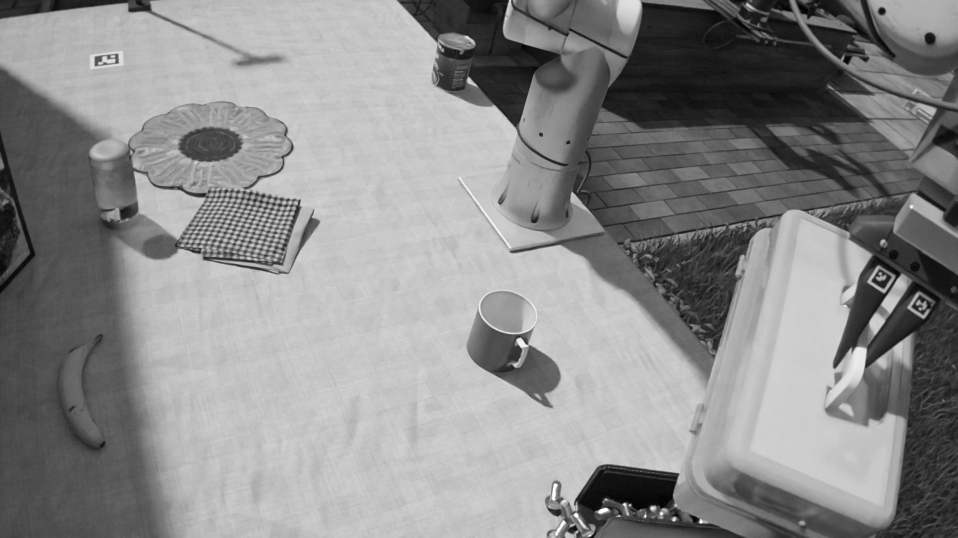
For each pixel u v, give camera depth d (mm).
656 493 762
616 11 917
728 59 3751
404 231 1102
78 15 1461
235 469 730
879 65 5739
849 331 502
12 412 700
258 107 1289
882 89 431
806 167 3461
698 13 3373
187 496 691
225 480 717
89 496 658
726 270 2542
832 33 4010
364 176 1190
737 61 3800
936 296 463
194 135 1173
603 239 1205
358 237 1067
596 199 2717
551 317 1027
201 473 716
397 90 1451
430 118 1390
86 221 959
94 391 754
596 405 918
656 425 913
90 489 664
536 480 810
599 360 982
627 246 2373
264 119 1256
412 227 1114
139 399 764
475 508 764
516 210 1160
